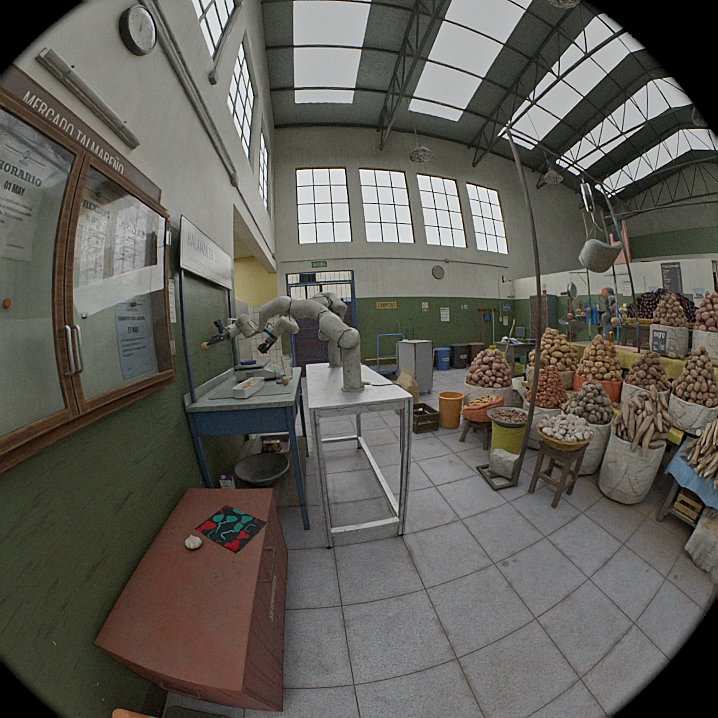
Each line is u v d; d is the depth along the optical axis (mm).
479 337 6253
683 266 1182
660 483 692
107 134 391
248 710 286
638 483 733
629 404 933
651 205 3465
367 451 2072
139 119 512
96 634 213
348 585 941
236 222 2547
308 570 1046
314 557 1138
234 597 489
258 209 3338
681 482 396
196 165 1163
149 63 356
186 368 1196
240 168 2183
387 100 3898
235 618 420
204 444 1348
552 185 5678
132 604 364
